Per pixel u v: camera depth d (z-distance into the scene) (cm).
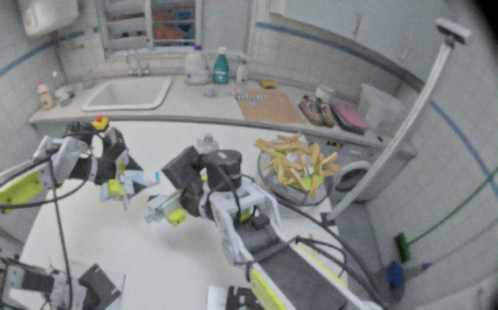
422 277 66.7
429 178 79.7
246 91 123.0
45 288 24.0
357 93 127.6
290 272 17.5
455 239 44.6
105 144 38.8
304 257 18.7
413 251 85.4
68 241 53.5
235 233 24.3
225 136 88.1
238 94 119.7
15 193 19.4
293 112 109.3
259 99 116.3
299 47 111.6
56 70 126.7
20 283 18.7
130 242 55.5
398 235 102.7
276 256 20.3
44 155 28.4
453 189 53.7
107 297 42.3
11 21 60.8
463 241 36.5
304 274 16.7
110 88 136.5
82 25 105.0
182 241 56.5
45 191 136.1
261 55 122.7
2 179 19.7
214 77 126.9
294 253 19.9
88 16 99.9
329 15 66.8
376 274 108.0
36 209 124.1
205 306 44.1
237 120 101.3
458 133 47.5
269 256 20.6
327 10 64.9
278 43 112.8
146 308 43.0
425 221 79.2
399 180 116.2
